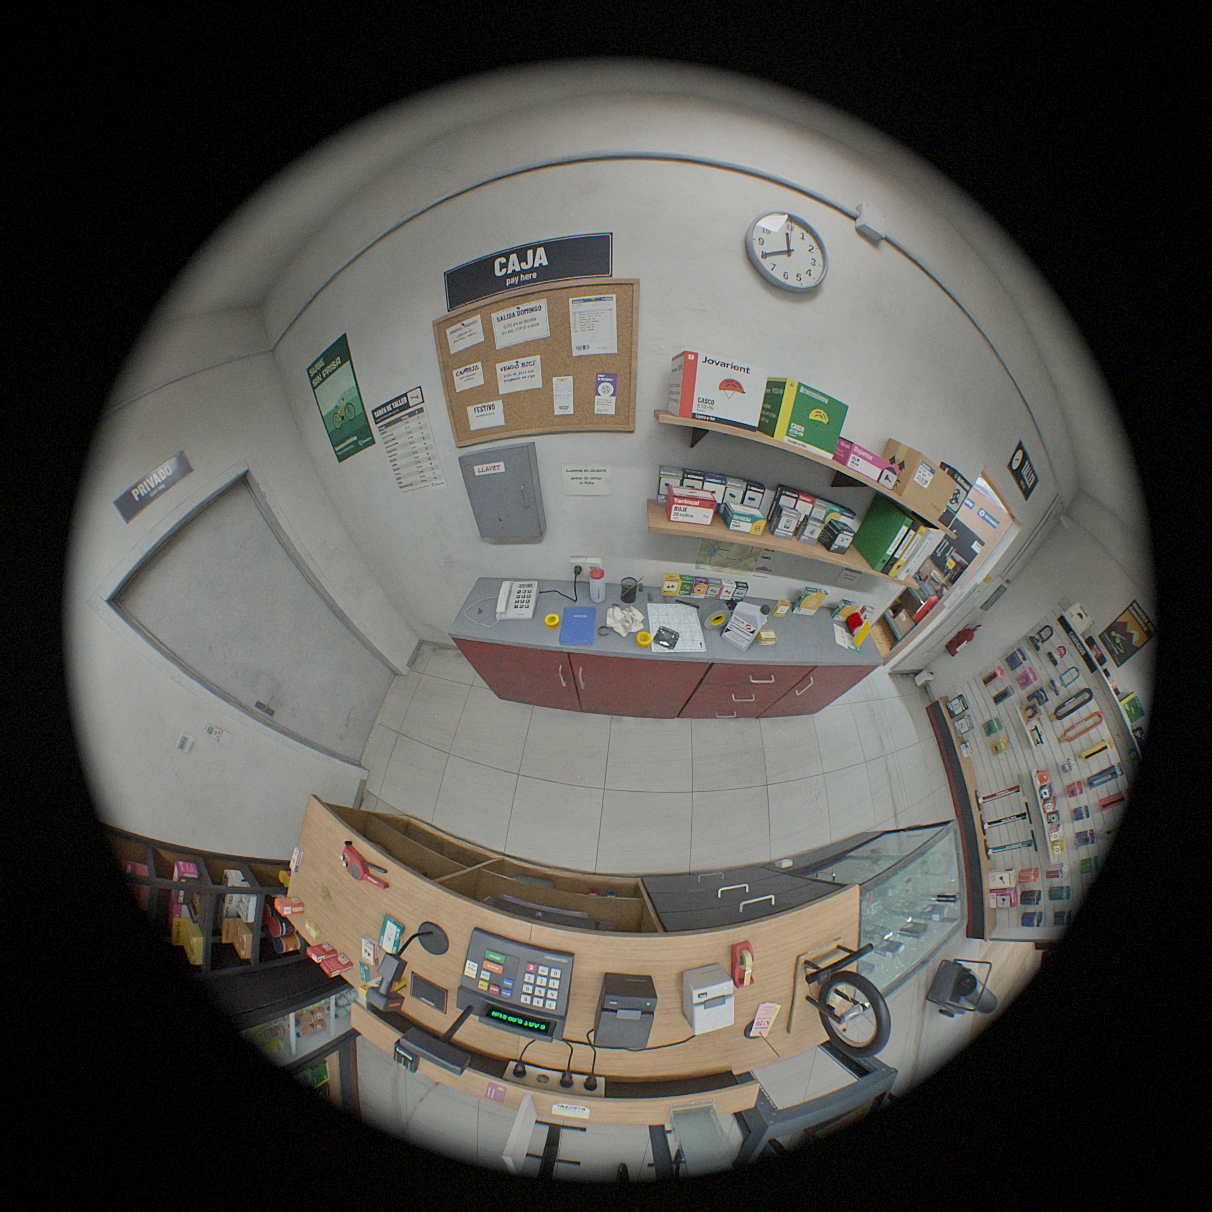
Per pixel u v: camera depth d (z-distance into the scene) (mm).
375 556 1287
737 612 965
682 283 327
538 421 733
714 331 437
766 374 395
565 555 1229
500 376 588
